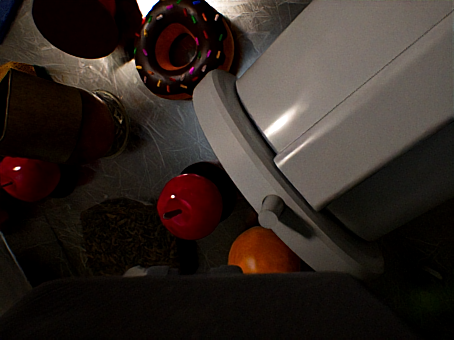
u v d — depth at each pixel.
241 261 0.233
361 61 0.101
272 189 0.103
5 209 0.354
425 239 0.236
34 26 0.330
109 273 0.340
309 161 0.098
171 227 0.251
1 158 0.377
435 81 0.081
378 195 0.111
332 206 0.115
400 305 0.255
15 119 0.219
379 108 0.087
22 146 0.232
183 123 0.290
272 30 0.243
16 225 0.356
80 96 0.262
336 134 0.093
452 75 0.079
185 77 0.240
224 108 0.118
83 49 0.274
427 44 0.080
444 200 0.122
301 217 0.102
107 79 0.311
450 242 0.231
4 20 0.336
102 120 0.272
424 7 0.091
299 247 0.106
